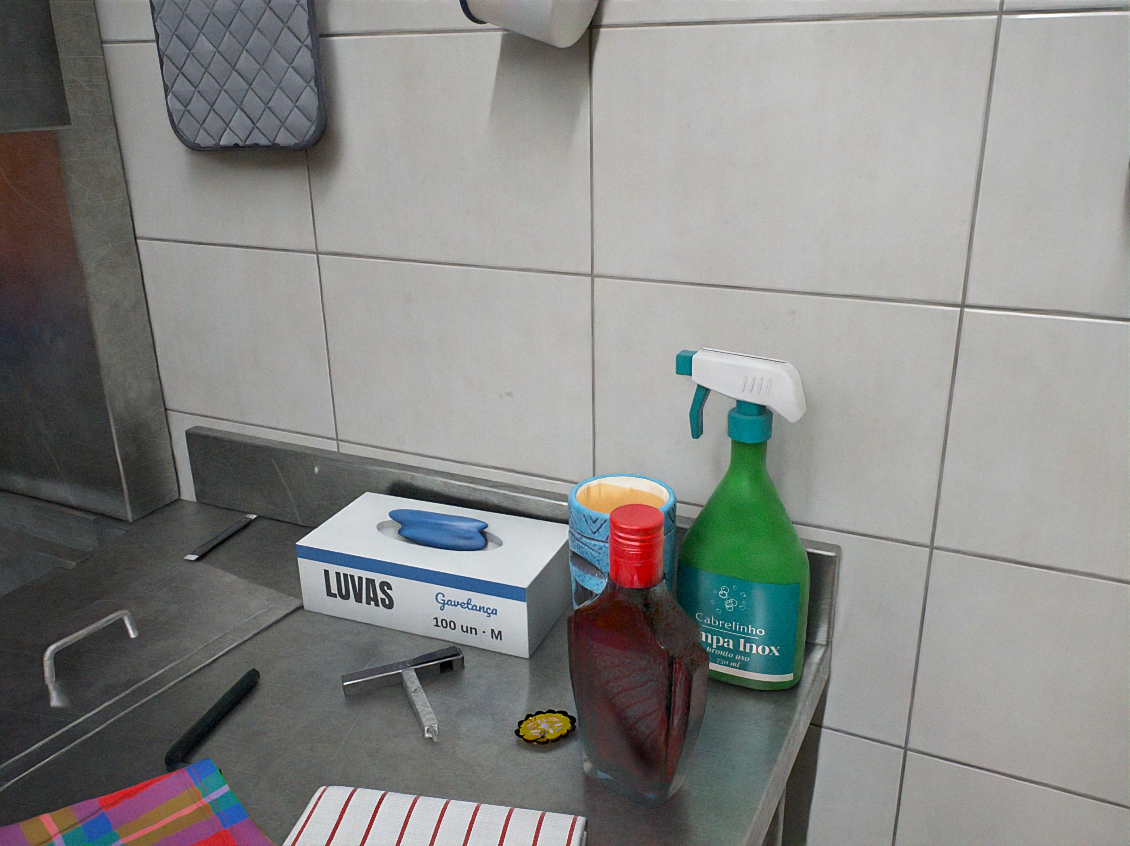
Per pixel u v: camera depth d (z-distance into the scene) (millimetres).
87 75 999
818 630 845
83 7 984
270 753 733
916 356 757
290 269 1004
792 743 745
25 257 1058
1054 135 668
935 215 718
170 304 1097
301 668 834
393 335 973
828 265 764
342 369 1017
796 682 790
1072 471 734
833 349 784
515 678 815
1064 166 672
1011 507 763
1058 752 811
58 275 1044
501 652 849
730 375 727
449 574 841
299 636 880
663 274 827
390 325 971
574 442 921
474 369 944
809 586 772
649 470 895
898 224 731
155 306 1108
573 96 810
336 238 965
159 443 1150
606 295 856
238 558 1020
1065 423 726
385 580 871
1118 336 691
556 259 866
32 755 732
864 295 759
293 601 931
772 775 701
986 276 716
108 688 805
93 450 1116
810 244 765
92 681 815
